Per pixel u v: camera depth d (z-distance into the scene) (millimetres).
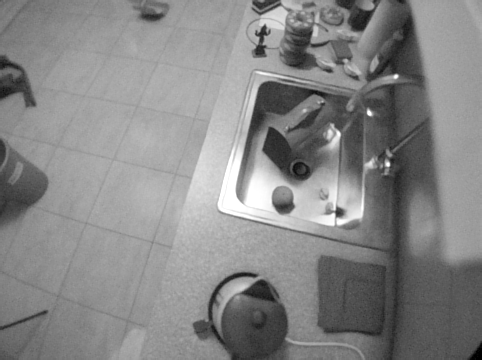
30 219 1607
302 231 715
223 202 745
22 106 1961
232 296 457
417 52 794
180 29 2310
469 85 162
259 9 1046
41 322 1366
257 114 1059
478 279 410
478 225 135
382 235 713
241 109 877
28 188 1516
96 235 1582
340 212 879
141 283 1479
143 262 1526
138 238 1581
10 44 2253
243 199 928
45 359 1285
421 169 677
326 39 1021
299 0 1056
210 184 769
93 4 2465
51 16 2403
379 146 827
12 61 2048
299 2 1060
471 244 137
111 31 2298
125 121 1912
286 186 888
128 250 1552
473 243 135
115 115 1932
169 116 1935
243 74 937
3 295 1410
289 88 938
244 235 712
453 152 170
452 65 184
